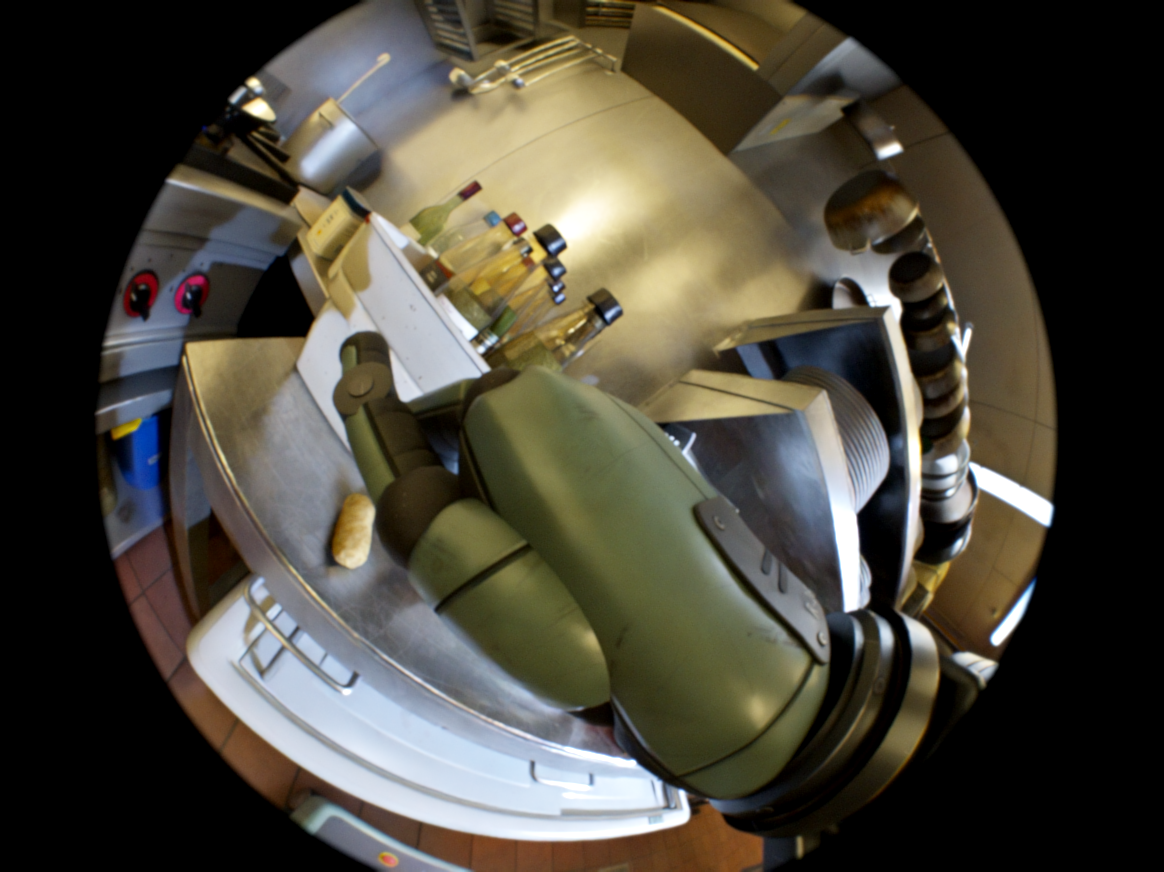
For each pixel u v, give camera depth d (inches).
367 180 19.93
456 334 7.25
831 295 22.40
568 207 22.78
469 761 8.15
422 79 15.60
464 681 6.51
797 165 20.63
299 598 4.62
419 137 19.09
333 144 11.44
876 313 10.47
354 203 11.41
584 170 21.77
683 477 2.26
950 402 13.14
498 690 7.16
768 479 24.36
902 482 14.91
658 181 22.18
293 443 6.51
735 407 15.93
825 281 24.63
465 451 2.11
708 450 28.57
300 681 5.32
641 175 22.00
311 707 4.77
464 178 21.30
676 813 9.72
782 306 25.41
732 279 24.75
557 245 8.39
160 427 6.61
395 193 20.94
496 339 11.98
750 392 15.60
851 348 15.32
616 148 21.09
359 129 11.94
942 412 14.27
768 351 26.50
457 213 22.29
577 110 19.48
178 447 3.46
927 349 14.74
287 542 4.72
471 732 6.12
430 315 7.27
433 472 2.05
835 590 19.34
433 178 20.95
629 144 20.94
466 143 20.05
